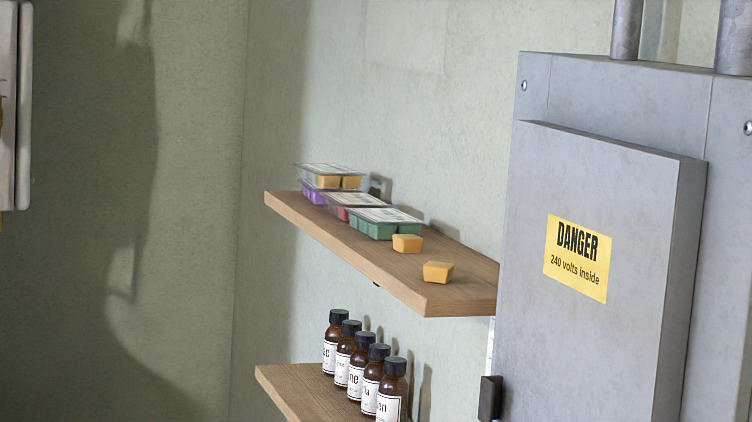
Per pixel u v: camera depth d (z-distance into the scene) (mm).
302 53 2066
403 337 1598
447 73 1466
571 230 930
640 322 837
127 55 2379
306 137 2038
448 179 1460
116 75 2379
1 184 1932
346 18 1839
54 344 2434
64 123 2363
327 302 1918
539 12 1239
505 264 1040
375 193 1708
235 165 2492
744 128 764
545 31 1226
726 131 786
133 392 2507
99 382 2479
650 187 827
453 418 1439
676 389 827
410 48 1584
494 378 1038
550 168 964
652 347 823
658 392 822
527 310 1000
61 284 2417
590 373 901
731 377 778
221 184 2489
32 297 2403
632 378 846
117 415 2504
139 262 2462
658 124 861
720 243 791
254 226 2377
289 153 2138
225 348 2556
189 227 2483
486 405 1027
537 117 1037
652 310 823
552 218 959
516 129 1022
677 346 820
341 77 1860
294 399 1610
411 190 1576
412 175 1573
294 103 2111
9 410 2428
